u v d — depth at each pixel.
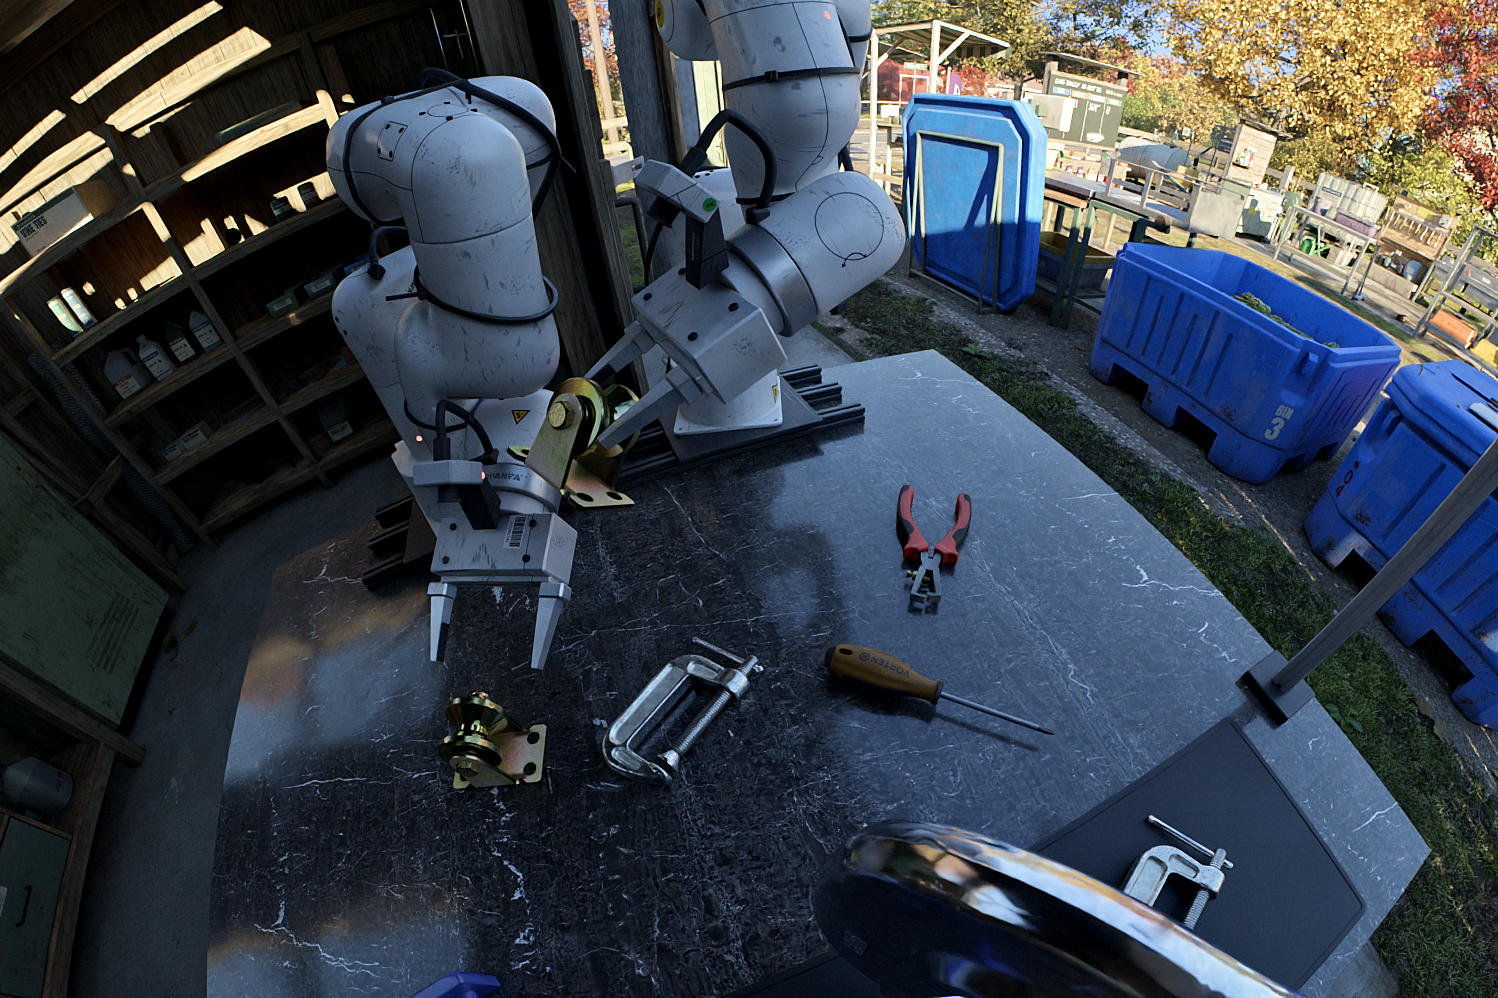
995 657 0.451
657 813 0.380
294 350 1.899
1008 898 0.067
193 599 1.767
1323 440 1.912
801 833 0.371
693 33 0.247
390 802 0.379
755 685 0.441
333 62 1.075
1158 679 0.434
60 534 1.101
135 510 1.814
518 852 0.360
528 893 0.343
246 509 1.962
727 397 0.295
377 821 0.368
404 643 0.476
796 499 0.573
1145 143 6.697
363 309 0.343
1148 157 6.711
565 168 1.177
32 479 0.974
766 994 0.307
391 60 1.218
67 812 0.937
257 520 2.081
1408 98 6.522
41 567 1.007
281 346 1.795
